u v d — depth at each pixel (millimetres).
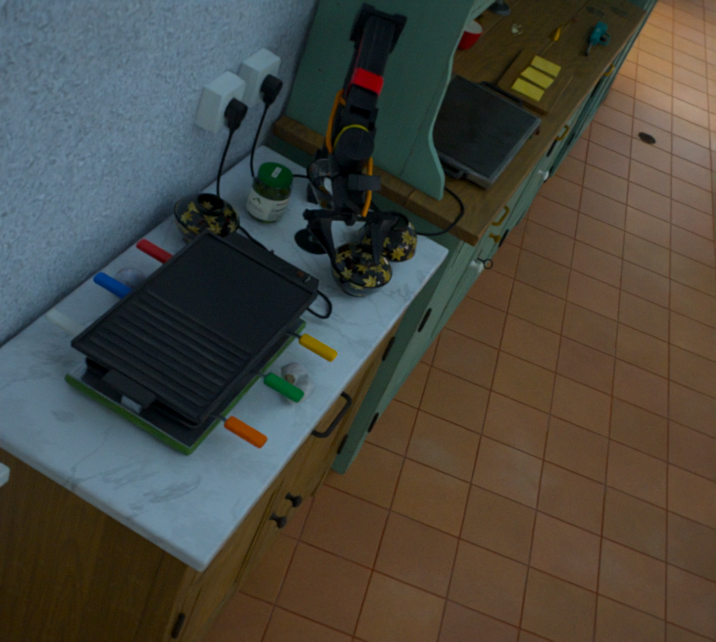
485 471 2924
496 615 2585
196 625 1941
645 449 3208
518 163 2397
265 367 1689
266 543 2233
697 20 6022
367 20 1876
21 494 1577
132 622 1647
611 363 3461
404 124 2113
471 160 2268
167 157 1808
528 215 3946
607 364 3450
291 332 1729
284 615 2395
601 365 3436
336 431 2332
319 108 2178
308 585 2473
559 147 3619
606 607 2716
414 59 2025
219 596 2021
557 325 3514
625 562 2849
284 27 1981
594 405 3279
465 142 2314
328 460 2483
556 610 2656
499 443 3021
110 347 1521
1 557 1711
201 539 1455
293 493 2221
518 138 2405
